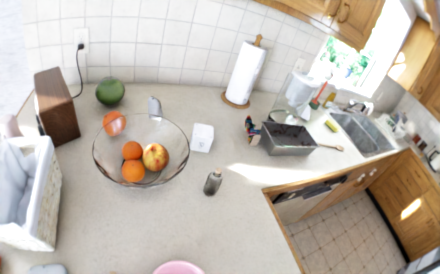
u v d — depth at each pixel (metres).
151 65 0.803
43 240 0.245
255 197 0.560
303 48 0.969
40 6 0.420
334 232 1.566
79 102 0.645
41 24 0.471
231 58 0.904
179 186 0.522
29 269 0.214
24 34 0.455
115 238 0.369
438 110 1.261
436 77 1.227
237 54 0.896
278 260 0.427
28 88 0.620
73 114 0.462
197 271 0.330
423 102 1.458
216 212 0.493
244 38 0.841
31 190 0.344
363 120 1.514
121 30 0.642
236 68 0.812
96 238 0.352
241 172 0.618
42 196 0.272
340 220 1.691
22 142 0.306
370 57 1.471
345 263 1.323
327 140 0.929
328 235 1.529
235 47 0.865
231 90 0.872
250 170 0.635
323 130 0.995
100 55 0.681
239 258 0.414
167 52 0.784
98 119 0.612
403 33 1.083
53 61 0.601
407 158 1.547
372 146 1.164
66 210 0.367
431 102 1.340
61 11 0.480
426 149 1.597
